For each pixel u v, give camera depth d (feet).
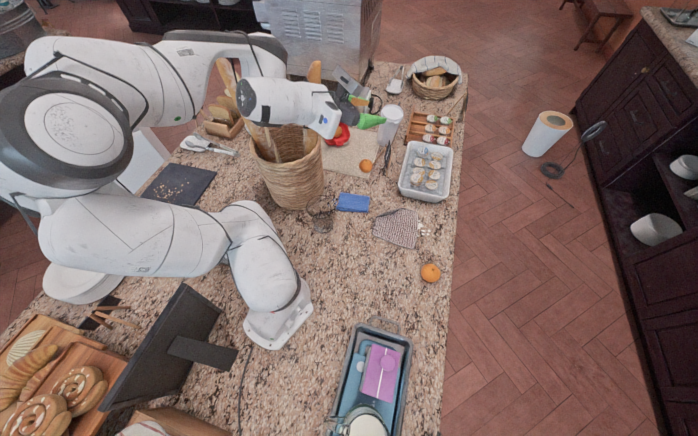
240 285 1.546
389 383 1.637
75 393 1.642
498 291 5.680
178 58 1.257
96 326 2.372
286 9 3.501
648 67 6.133
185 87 1.270
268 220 1.833
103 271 1.050
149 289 2.766
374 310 2.605
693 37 5.412
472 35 12.395
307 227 3.155
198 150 3.837
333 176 3.602
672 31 5.794
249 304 1.519
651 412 4.487
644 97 6.039
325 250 2.981
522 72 10.523
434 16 13.670
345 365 2.133
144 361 1.604
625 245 5.799
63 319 2.612
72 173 0.799
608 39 10.804
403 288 2.722
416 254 2.933
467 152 8.061
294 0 3.397
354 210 3.244
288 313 2.343
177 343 1.868
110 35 13.117
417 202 3.331
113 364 1.821
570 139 8.299
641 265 5.159
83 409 1.623
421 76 4.917
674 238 4.682
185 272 1.279
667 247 4.761
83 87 0.850
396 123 3.439
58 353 2.102
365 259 2.910
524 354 5.006
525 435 4.351
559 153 7.965
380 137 3.786
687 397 3.963
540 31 12.496
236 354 2.395
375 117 2.081
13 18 5.580
